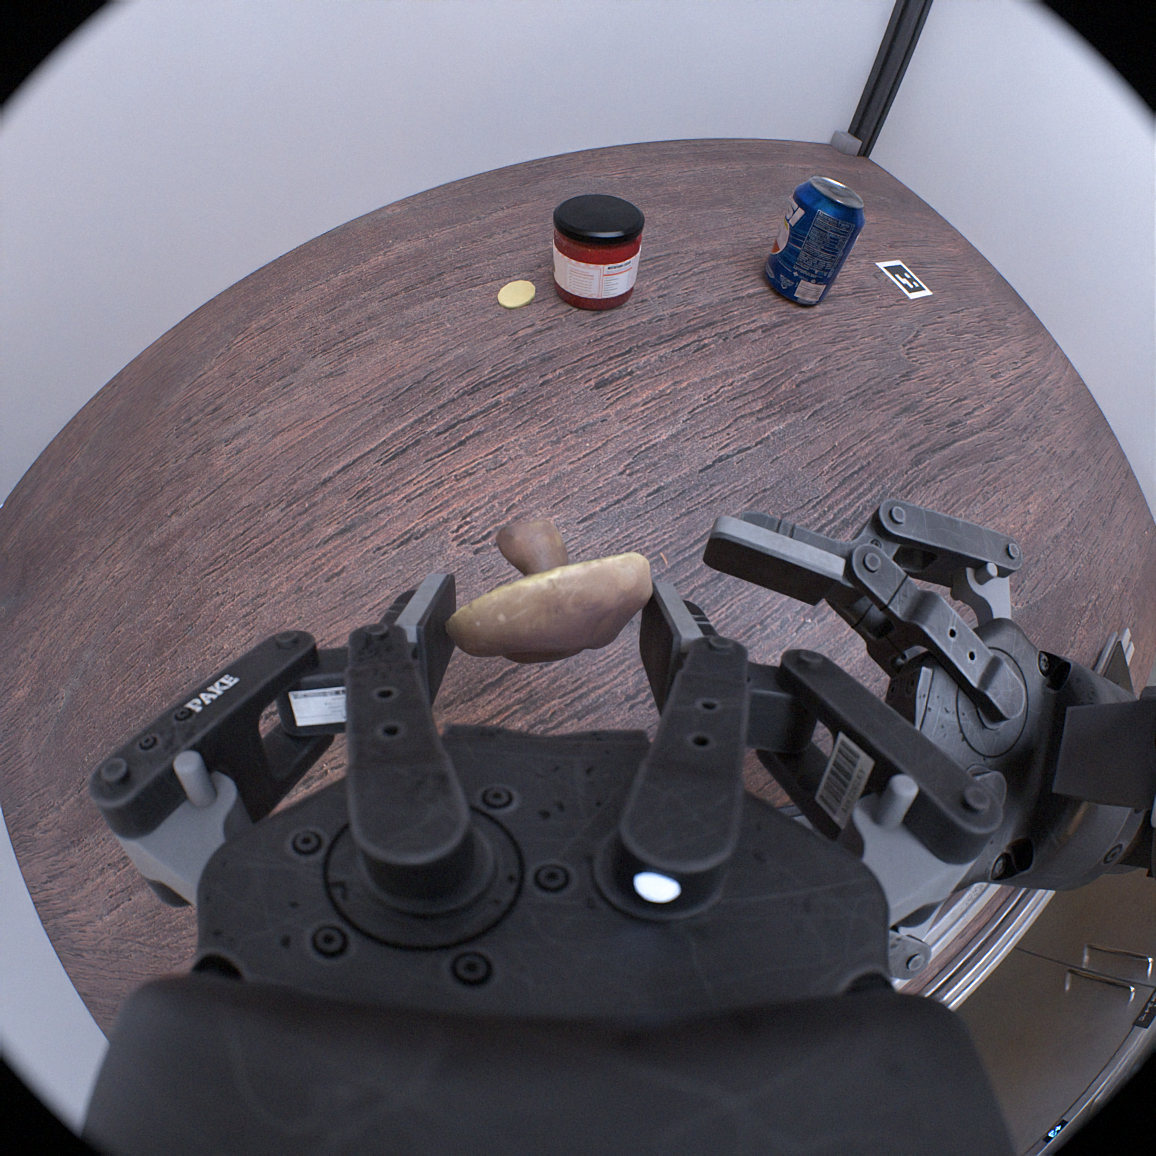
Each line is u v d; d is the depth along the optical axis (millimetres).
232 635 276
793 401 332
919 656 115
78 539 291
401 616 106
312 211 354
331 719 90
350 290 358
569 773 63
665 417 323
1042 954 455
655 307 353
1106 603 298
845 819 70
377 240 380
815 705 82
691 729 64
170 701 261
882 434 329
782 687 93
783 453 319
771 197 422
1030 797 84
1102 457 355
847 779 71
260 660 80
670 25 266
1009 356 380
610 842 50
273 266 376
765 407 329
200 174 229
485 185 408
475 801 57
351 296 356
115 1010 161
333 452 312
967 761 95
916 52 244
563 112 371
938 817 51
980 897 206
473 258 368
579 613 111
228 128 204
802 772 88
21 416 259
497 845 50
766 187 429
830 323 360
